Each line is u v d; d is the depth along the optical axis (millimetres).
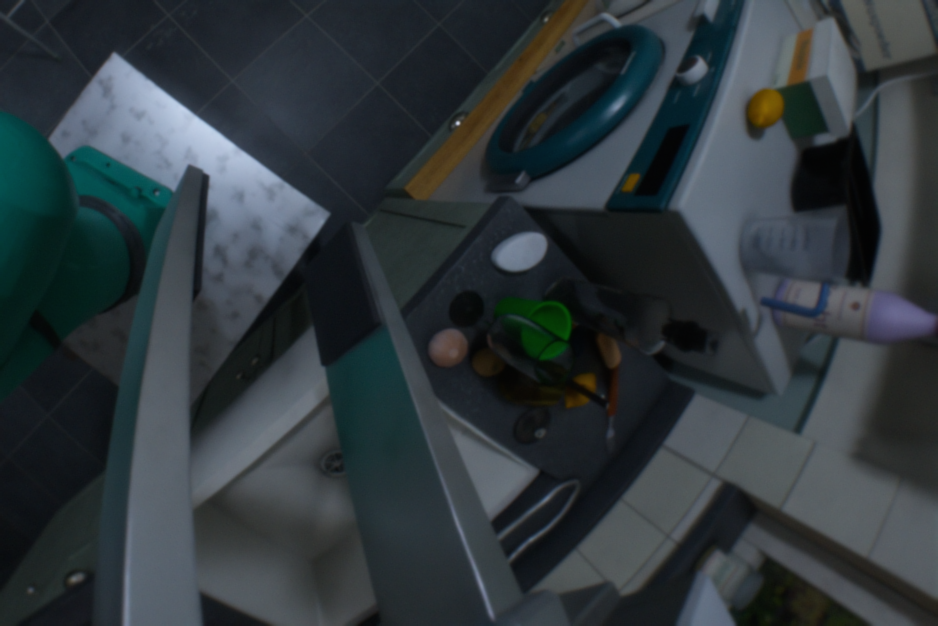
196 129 500
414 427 61
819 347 363
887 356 246
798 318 311
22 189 138
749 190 366
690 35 547
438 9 1623
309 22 1521
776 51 424
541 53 1314
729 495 314
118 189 424
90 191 381
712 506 321
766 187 375
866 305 224
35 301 158
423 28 1598
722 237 346
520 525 497
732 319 363
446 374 520
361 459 67
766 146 385
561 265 573
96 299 266
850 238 300
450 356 484
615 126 594
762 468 310
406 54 1569
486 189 845
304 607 499
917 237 286
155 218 420
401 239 902
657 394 576
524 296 555
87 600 346
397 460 60
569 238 600
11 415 1086
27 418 1100
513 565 481
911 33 355
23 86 1294
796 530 237
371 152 1491
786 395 364
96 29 1376
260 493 679
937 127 312
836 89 307
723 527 300
